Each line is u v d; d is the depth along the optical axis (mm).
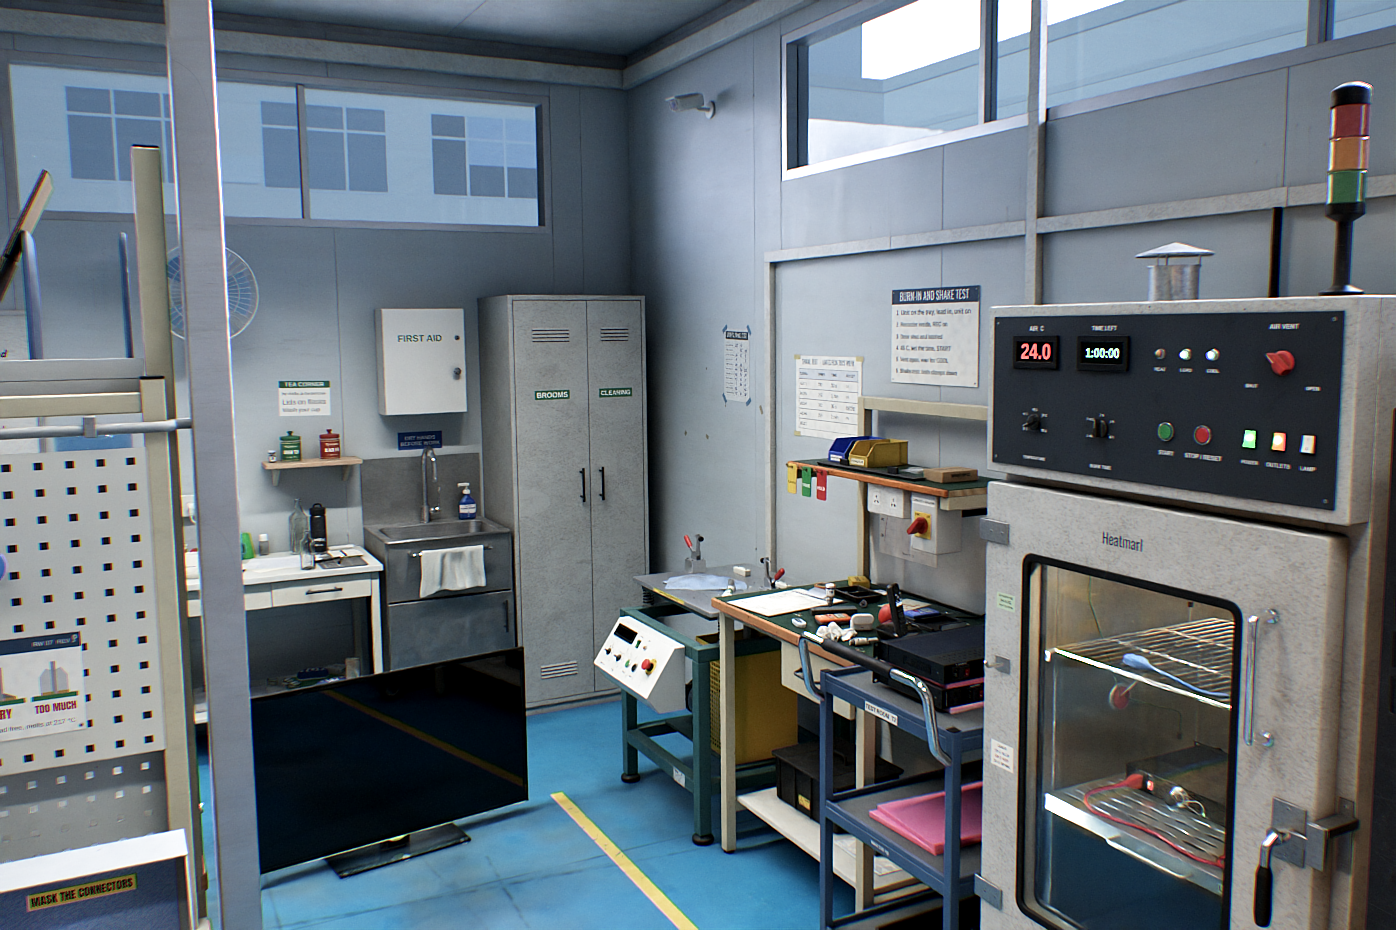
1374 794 1545
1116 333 1925
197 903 1814
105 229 4510
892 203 3697
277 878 3575
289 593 4495
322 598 4555
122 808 1756
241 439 4814
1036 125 3074
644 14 4729
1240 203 2539
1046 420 2082
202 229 1694
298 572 4500
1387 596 1512
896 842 2604
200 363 1710
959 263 3425
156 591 1700
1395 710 1512
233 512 1751
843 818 2744
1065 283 3052
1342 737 1666
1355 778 1652
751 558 4668
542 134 5302
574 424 5015
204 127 1683
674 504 5284
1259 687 1724
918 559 3611
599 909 3362
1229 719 1774
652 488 5491
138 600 1689
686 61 4884
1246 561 1731
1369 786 1667
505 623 4936
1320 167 2397
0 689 1616
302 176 4857
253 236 4762
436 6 4578
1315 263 2420
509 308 4831
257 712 3452
